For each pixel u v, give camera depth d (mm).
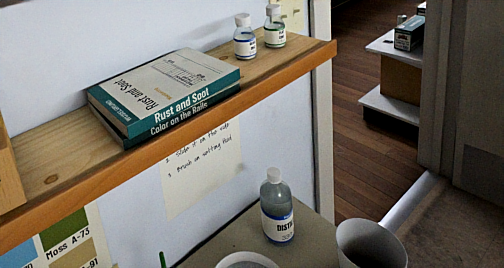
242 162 812
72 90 555
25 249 549
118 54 591
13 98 507
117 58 591
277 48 654
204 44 692
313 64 604
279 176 703
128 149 446
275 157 881
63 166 433
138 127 444
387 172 1769
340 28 3503
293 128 904
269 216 715
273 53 637
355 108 2284
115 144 459
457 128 1551
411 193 1634
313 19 855
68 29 537
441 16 1515
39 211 369
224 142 765
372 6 3925
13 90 506
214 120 491
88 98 544
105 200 621
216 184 772
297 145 927
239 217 814
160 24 628
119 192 635
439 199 1591
